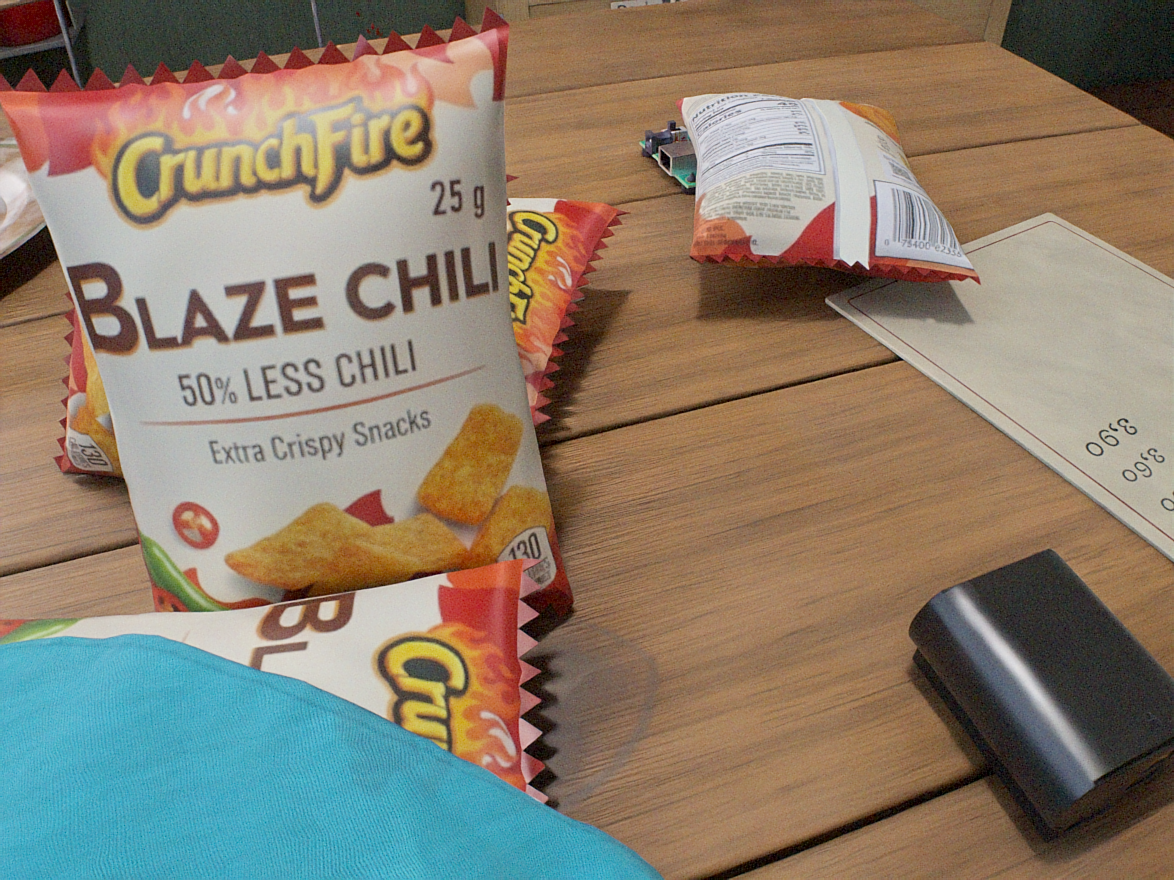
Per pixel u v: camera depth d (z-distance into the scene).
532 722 0.222
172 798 0.150
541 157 0.461
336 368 0.184
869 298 0.356
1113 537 0.263
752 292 0.364
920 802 0.210
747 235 0.330
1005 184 0.436
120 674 0.165
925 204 0.338
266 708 0.163
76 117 0.172
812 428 0.302
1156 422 0.298
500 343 0.208
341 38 1.792
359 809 0.155
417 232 0.184
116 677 0.164
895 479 0.283
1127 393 0.310
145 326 0.180
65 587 0.255
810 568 0.257
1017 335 0.337
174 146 0.175
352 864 0.149
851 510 0.274
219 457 0.189
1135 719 0.182
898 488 0.280
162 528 0.201
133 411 0.190
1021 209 0.417
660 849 0.197
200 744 0.157
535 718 0.223
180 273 0.175
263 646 0.180
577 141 0.476
